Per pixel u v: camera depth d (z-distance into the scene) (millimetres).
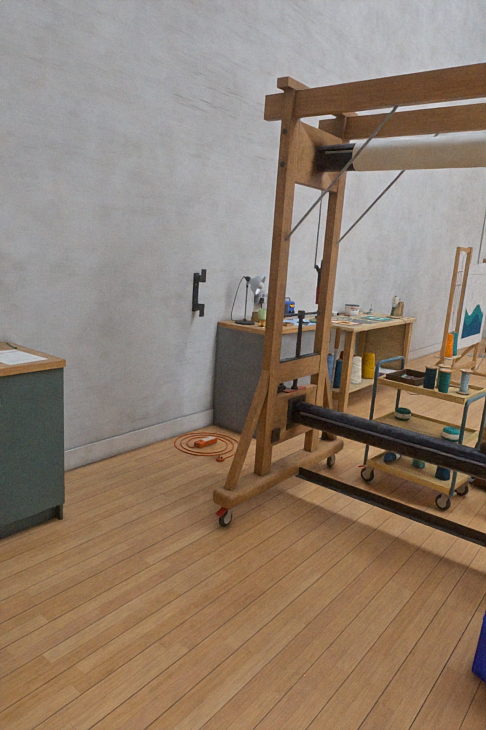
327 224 3163
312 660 1964
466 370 3198
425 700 1816
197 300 4106
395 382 3313
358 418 2927
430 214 7643
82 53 2971
